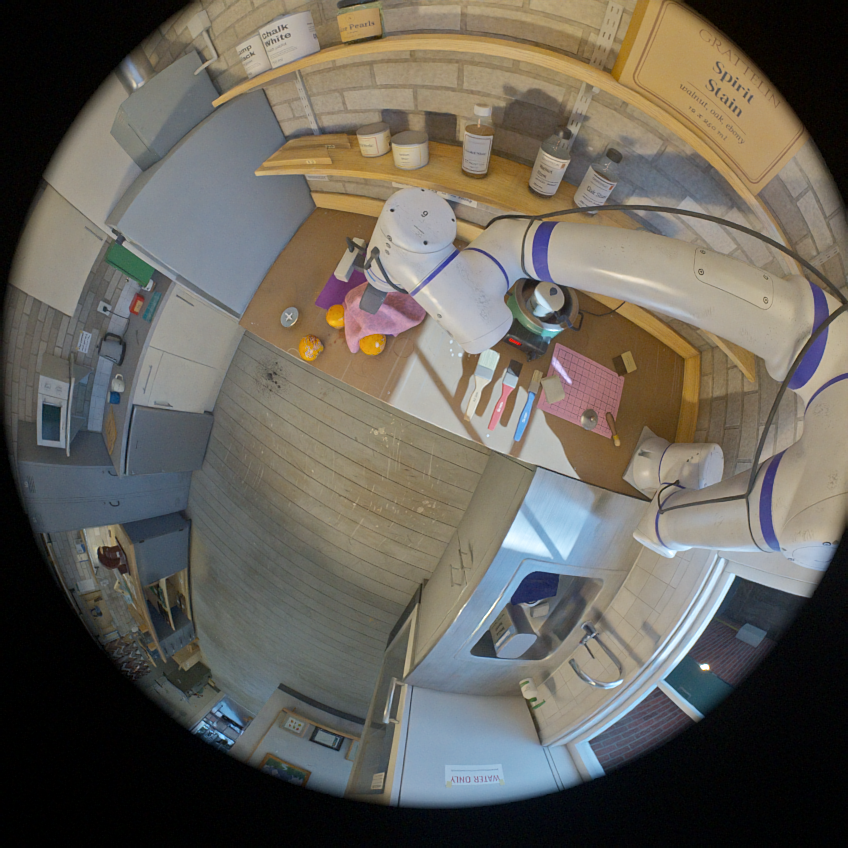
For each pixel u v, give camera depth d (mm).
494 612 523
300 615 1169
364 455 1510
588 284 276
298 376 1627
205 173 344
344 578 1295
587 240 246
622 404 682
